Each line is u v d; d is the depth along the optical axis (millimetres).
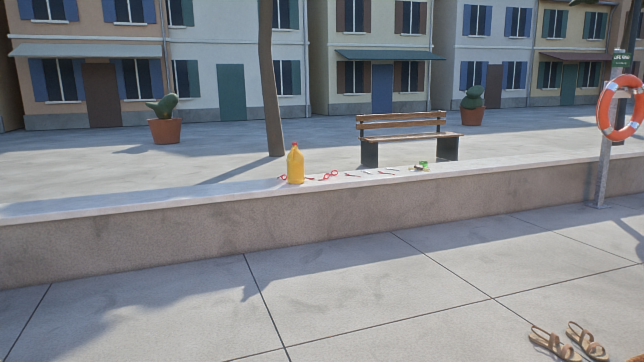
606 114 3965
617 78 3967
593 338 2078
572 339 2141
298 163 3412
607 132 4039
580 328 2157
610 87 3940
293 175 3430
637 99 4142
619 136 4092
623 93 4142
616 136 4079
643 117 4156
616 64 4040
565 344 2015
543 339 2079
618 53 4018
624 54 4049
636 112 4173
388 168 4008
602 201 4396
